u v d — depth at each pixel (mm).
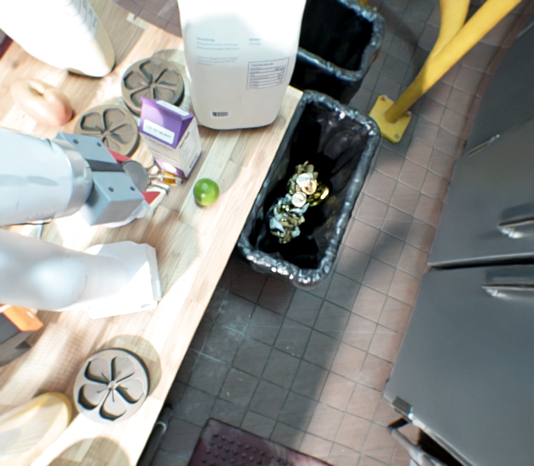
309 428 1431
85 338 564
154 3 1668
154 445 1004
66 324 563
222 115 593
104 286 425
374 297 1568
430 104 1796
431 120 1779
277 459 1392
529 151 1112
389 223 1640
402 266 1613
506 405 826
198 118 624
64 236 587
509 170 1143
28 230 580
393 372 1302
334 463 1419
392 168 1693
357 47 991
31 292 311
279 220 908
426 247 1647
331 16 926
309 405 1448
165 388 568
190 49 428
